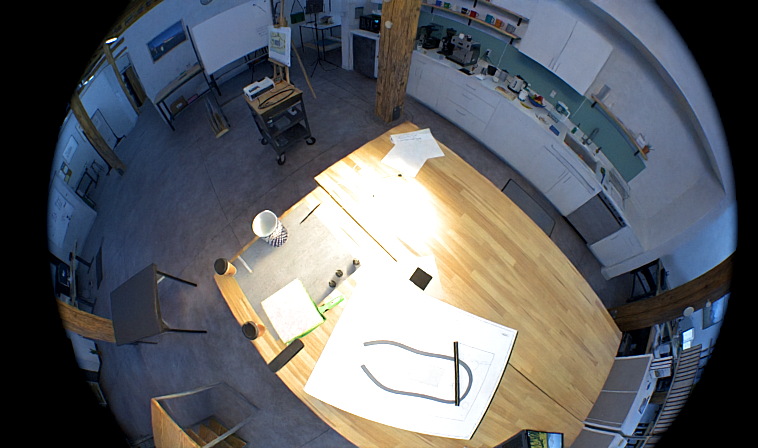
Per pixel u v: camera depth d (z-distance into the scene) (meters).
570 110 1.800
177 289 1.493
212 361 1.277
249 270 0.838
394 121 2.750
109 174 1.858
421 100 2.872
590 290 0.955
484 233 1.051
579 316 0.880
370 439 0.585
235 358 1.357
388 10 1.375
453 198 1.122
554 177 2.092
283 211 2.037
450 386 0.712
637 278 2.039
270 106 1.606
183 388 1.002
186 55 1.919
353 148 2.466
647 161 1.177
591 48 0.905
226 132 2.489
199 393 1.053
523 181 2.548
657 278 1.325
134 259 1.449
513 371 0.754
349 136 2.555
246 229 1.908
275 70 2.154
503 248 1.025
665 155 0.870
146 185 1.954
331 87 3.056
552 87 1.792
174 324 1.316
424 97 2.791
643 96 0.802
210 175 2.141
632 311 1.306
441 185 1.150
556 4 0.899
